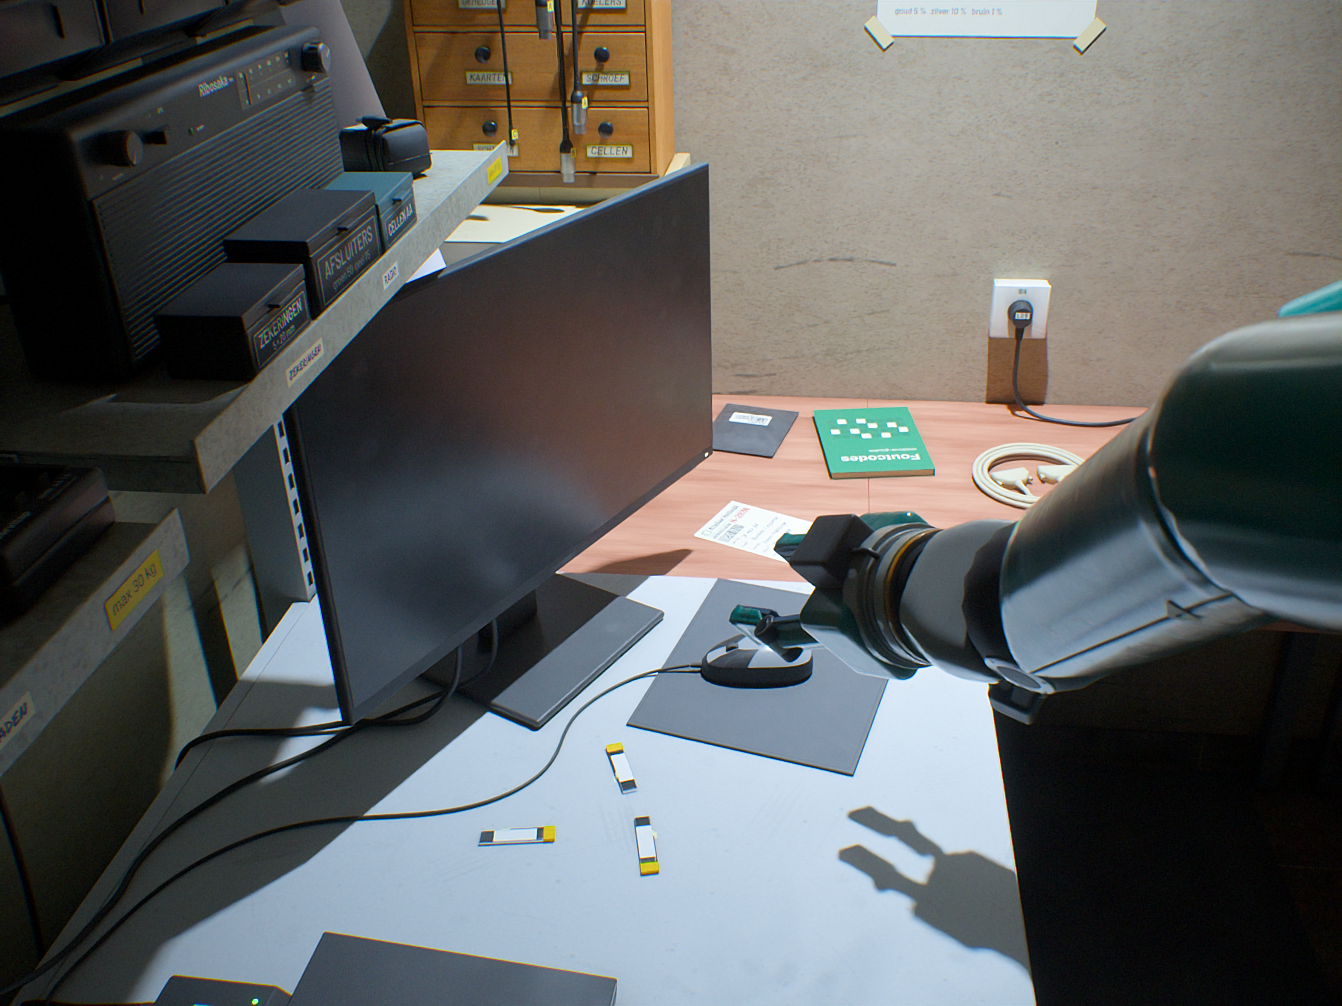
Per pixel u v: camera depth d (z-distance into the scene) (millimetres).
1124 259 1865
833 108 1808
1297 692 2097
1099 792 2212
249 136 848
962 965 1010
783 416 1940
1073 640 426
